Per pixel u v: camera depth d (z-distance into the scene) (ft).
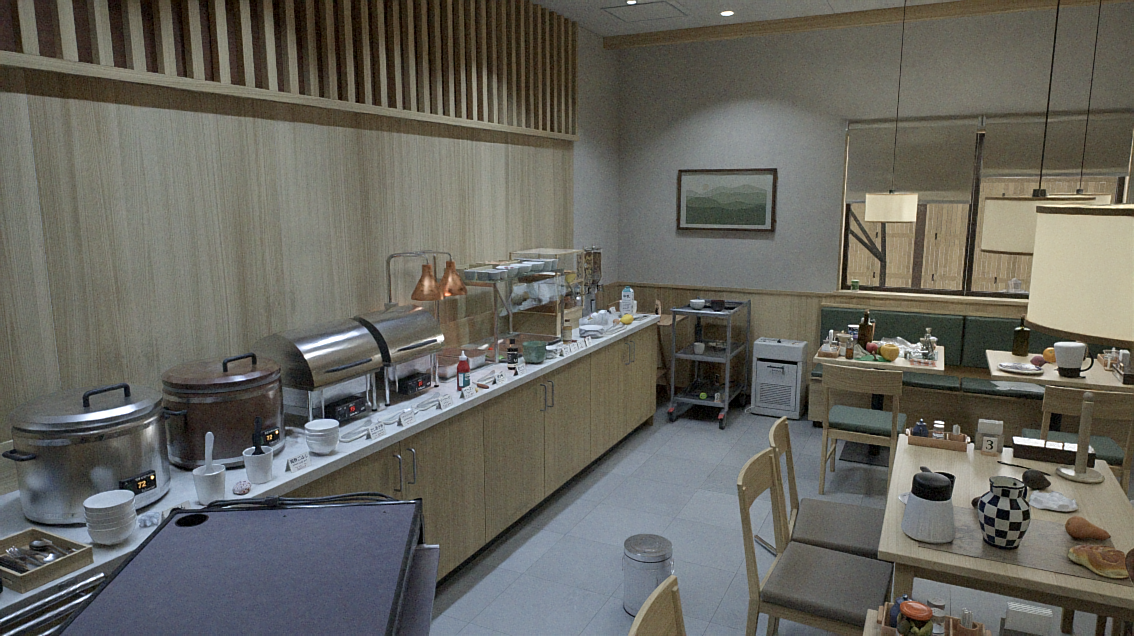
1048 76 16.464
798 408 19.002
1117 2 15.000
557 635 9.907
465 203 14.554
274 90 10.047
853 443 17.242
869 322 16.888
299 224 10.822
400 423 9.737
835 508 10.414
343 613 4.262
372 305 12.356
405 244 13.007
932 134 17.595
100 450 6.760
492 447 11.705
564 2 16.079
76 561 6.005
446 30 13.389
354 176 11.760
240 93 9.569
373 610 4.292
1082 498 8.487
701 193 20.287
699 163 20.224
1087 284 3.292
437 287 12.064
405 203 12.926
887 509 8.207
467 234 14.694
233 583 4.587
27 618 5.709
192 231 9.280
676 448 17.071
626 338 16.518
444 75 13.550
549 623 10.182
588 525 13.158
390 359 10.390
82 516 6.766
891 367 14.978
